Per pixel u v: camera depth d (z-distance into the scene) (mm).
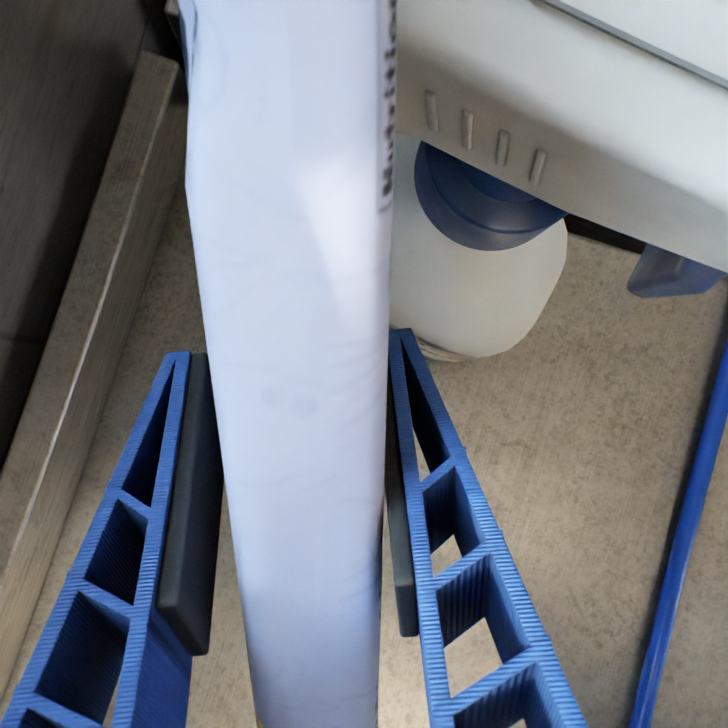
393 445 76
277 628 74
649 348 339
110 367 320
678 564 328
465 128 107
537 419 337
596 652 335
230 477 64
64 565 330
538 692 61
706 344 340
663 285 146
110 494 74
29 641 328
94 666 71
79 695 69
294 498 64
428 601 63
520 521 336
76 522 330
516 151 107
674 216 103
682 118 93
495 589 68
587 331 339
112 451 331
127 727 59
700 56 93
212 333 56
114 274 287
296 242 51
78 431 305
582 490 337
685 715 335
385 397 63
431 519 76
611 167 98
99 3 276
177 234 335
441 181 134
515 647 66
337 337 56
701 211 97
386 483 73
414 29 94
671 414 339
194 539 74
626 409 338
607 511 337
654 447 338
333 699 83
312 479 63
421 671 333
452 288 185
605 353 339
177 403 82
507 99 95
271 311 54
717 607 337
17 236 267
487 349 223
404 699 332
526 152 106
